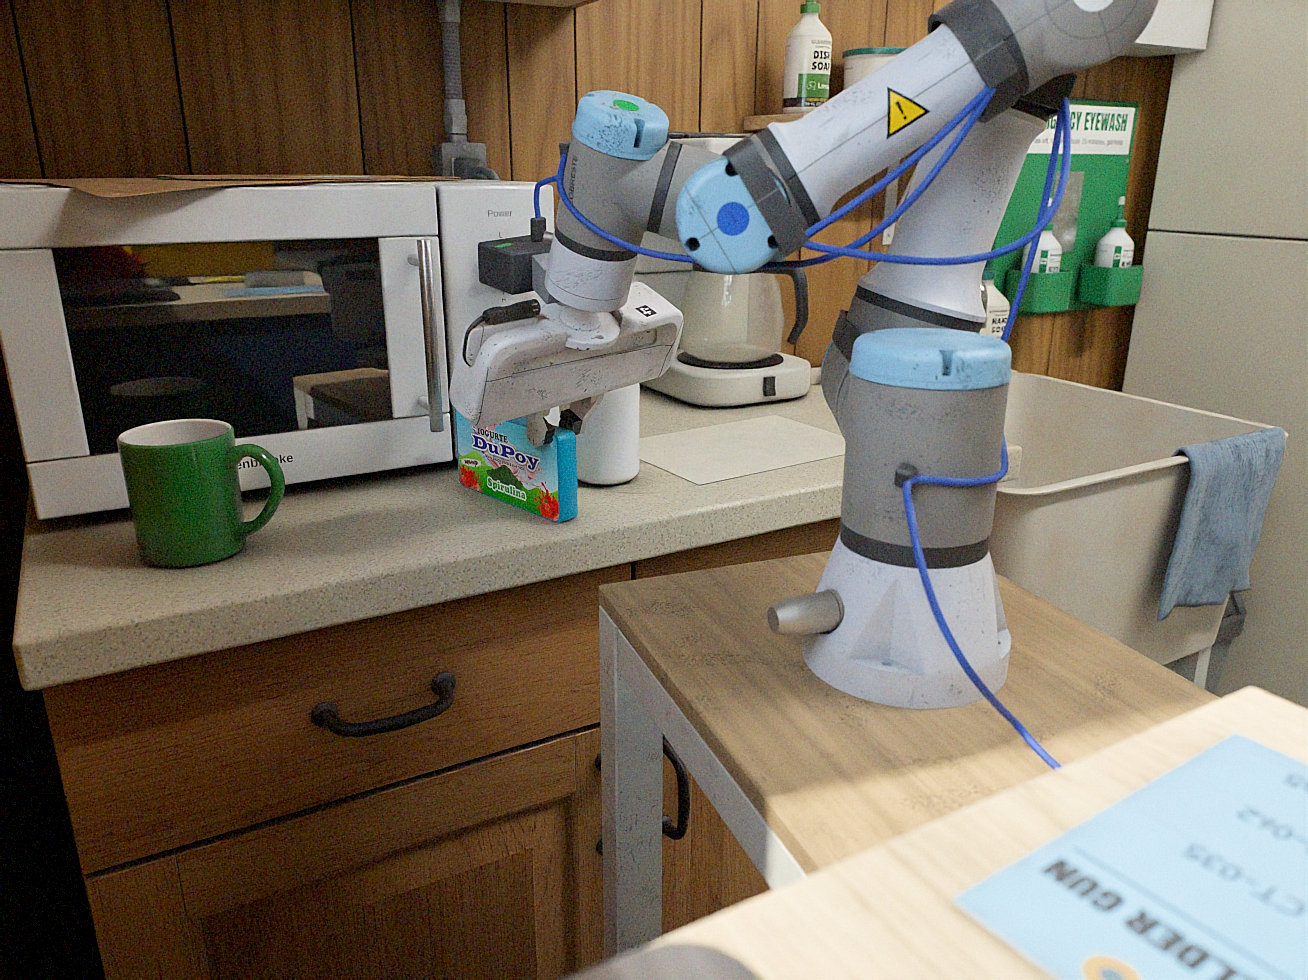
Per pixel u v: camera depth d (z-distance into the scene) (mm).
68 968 1206
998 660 580
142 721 699
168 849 735
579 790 917
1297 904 266
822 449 1035
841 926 261
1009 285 1841
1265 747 338
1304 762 333
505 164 1334
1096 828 296
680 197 551
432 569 746
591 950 981
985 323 1494
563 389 755
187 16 1106
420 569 741
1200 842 290
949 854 288
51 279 741
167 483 702
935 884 276
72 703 672
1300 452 1761
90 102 1084
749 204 531
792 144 539
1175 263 1908
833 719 559
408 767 818
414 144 1267
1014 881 274
